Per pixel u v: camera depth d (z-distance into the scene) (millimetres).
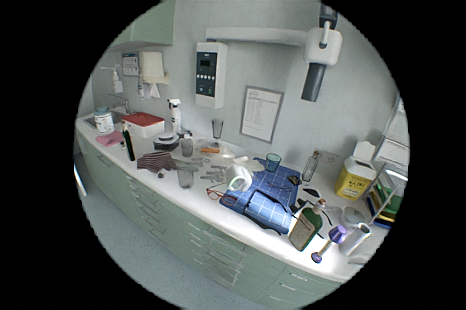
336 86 676
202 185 675
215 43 755
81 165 1794
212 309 812
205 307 818
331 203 672
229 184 612
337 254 449
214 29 733
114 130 1038
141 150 855
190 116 1156
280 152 945
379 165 713
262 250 473
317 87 543
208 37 767
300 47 676
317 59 473
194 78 1005
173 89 1125
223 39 762
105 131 962
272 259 521
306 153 874
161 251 1121
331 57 450
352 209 575
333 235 365
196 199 599
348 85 650
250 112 920
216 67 807
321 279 456
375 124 656
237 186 653
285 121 855
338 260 429
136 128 980
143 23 717
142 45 980
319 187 771
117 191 1063
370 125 669
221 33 728
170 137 885
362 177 629
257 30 653
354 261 420
